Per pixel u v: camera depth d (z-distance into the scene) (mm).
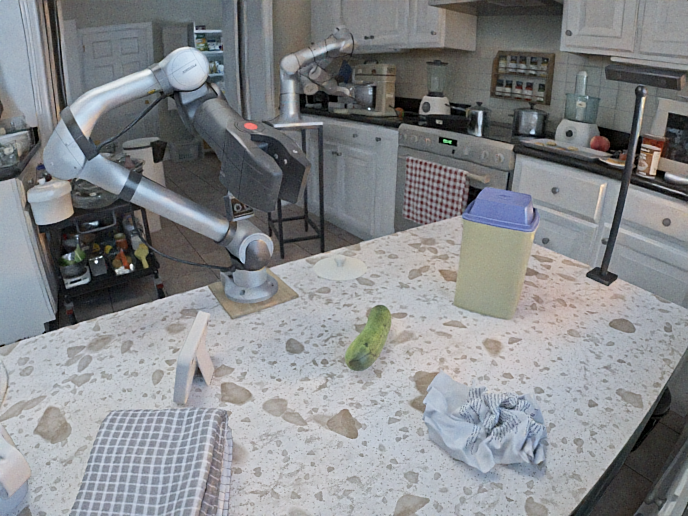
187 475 349
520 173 1741
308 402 542
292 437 486
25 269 1681
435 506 397
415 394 556
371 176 2633
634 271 1401
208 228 682
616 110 1796
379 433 493
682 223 1200
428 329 698
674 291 1276
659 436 1312
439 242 1043
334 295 801
